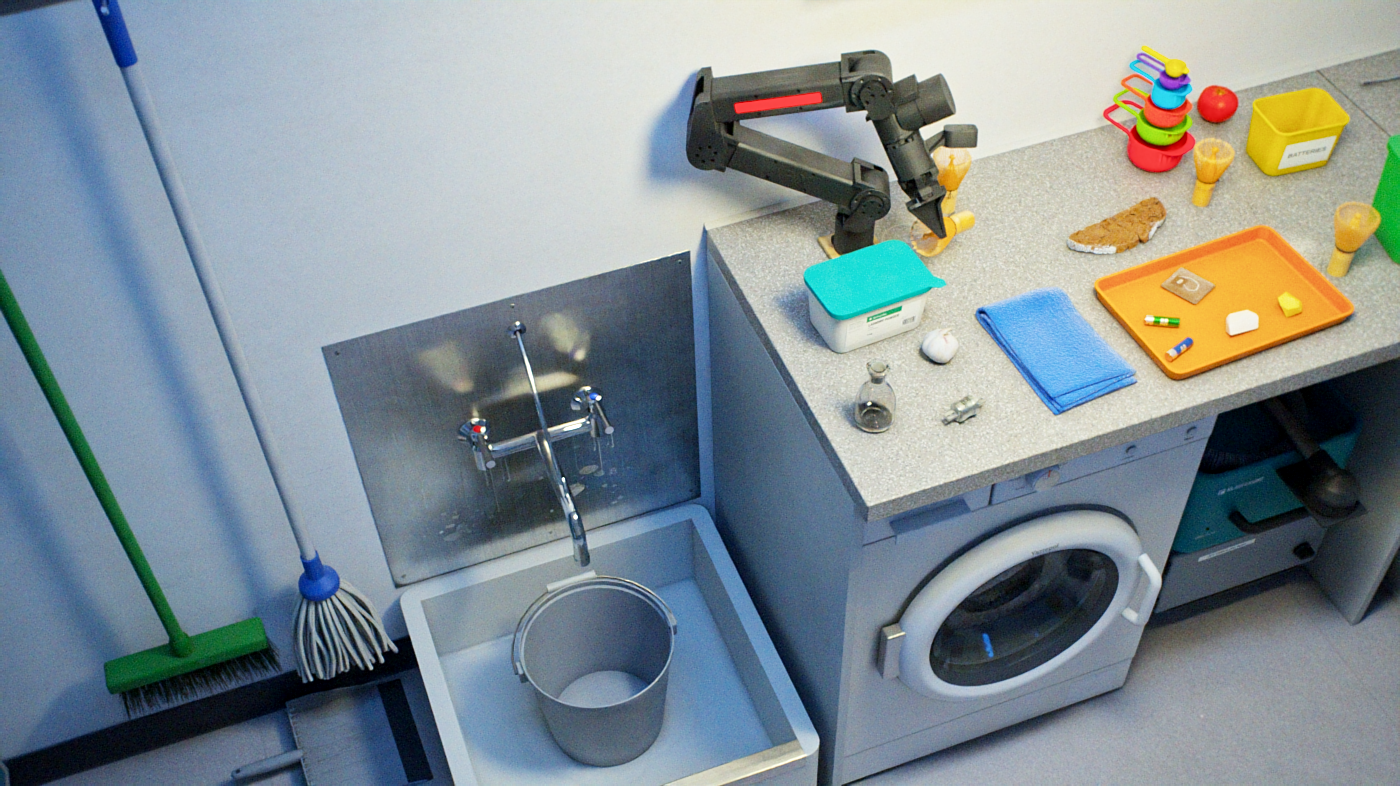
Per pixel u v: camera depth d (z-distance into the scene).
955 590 2.316
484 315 2.375
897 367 2.189
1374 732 2.819
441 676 2.655
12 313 1.984
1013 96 2.440
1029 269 2.317
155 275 2.110
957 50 2.329
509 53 2.054
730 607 2.768
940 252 2.348
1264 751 2.800
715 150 2.167
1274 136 2.388
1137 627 2.717
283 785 2.808
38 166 1.930
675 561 2.954
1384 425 2.702
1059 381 2.131
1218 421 2.793
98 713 2.740
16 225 1.979
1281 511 2.770
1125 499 2.382
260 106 1.980
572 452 2.680
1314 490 2.573
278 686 2.858
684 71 2.177
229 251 2.125
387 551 2.696
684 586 3.005
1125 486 2.354
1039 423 2.111
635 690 2.845
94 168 1.960
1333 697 2.870
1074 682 2.791
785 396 2.245
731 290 2.364
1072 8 2.350
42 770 2.791
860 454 2.082
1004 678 2.594
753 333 2.312
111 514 2.294
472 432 2.470
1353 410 2.701
